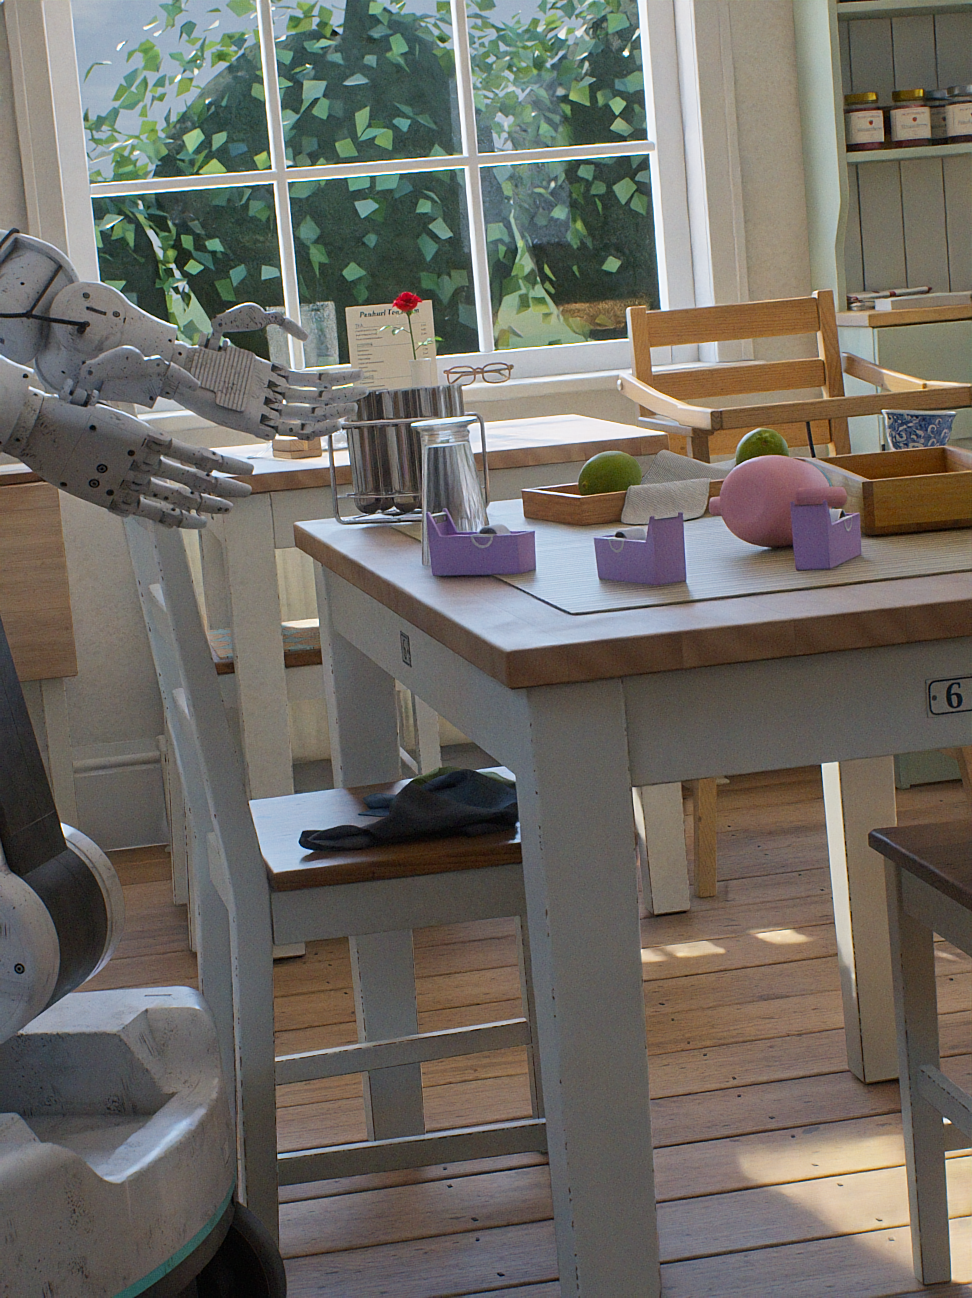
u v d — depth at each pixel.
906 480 2.430
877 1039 3.258
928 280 5.197
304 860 2.680
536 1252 2.817
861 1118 3.166
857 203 5.150
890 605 2.012
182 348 2.452
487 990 3.843
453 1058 3.527
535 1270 2.768
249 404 2.462
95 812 5.007
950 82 5.155
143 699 5.020
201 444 4.981
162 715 5.031
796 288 5.161
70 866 2.293
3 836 2.214
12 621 4.619
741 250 5.102
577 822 1.995
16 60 4.803
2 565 4.604
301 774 5.073
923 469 2.728
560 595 2.217
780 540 2.391
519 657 1.953
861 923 3.231
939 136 5.083
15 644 4.625
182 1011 2.458
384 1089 3.140
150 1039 2.439
